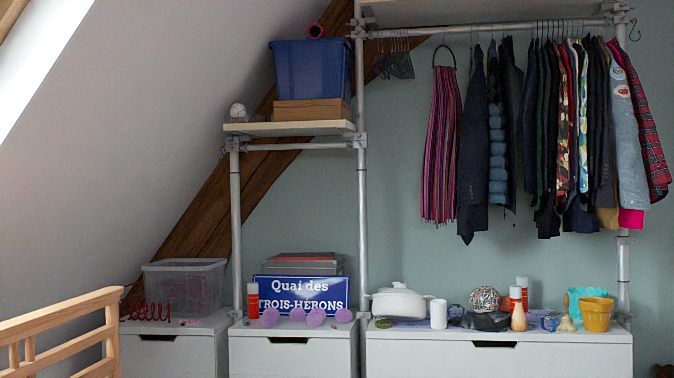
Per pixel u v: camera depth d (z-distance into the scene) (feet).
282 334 9.410
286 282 10.451
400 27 10.723
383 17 9.997
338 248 11.088
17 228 6.792
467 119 9.130
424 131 10.818
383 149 10.932
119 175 8.108
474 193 9.201
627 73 8.909
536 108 9.215
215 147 10.574
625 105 8.743
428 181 9.668
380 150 10.940
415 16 9.976
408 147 10.865
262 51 9.607
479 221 9.388
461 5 9.389
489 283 10.705
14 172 6.081
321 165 11.104
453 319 9.495
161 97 7.716
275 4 8.882
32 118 5.780
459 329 9.193
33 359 5.304
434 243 10.832
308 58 9.326
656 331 10.313
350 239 11.052
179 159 9.530
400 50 10.731
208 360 9.599
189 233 11.347
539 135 8.882
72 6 5.490
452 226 10.779
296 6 9.619
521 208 10.599
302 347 9.371
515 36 10.556
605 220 9.112
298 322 9.859
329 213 11.100
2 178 5.977
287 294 10.406
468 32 9.699
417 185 10.855
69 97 6.066
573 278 10.494
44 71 5.543
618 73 8.734
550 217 9.029
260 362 9.474
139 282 10.709
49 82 5.655
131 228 9.658
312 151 11.123
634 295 10.353
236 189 10.265
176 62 7.469
